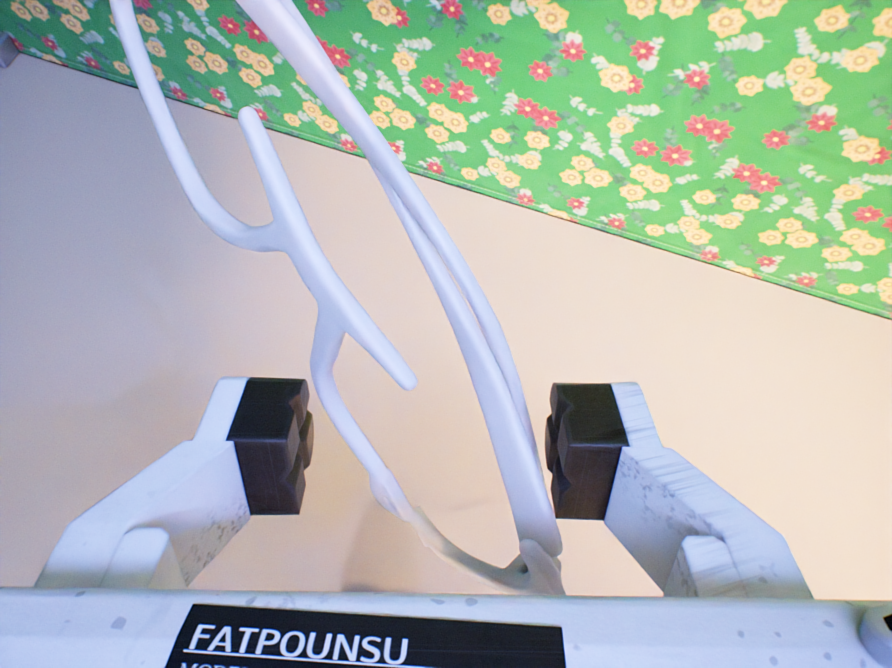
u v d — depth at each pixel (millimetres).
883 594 361
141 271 413
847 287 422
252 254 423
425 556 353
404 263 428
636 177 396
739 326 425
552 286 428
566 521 366
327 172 454
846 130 324
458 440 381
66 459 362
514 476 114
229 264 419
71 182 436
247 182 446
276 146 460
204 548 104
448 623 69
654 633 69
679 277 437
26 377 379
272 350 396
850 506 380
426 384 394
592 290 429
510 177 432
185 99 468
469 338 113
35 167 439
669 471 98
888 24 275
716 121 344
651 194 405
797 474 386
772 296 436
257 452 104
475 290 112
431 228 110
